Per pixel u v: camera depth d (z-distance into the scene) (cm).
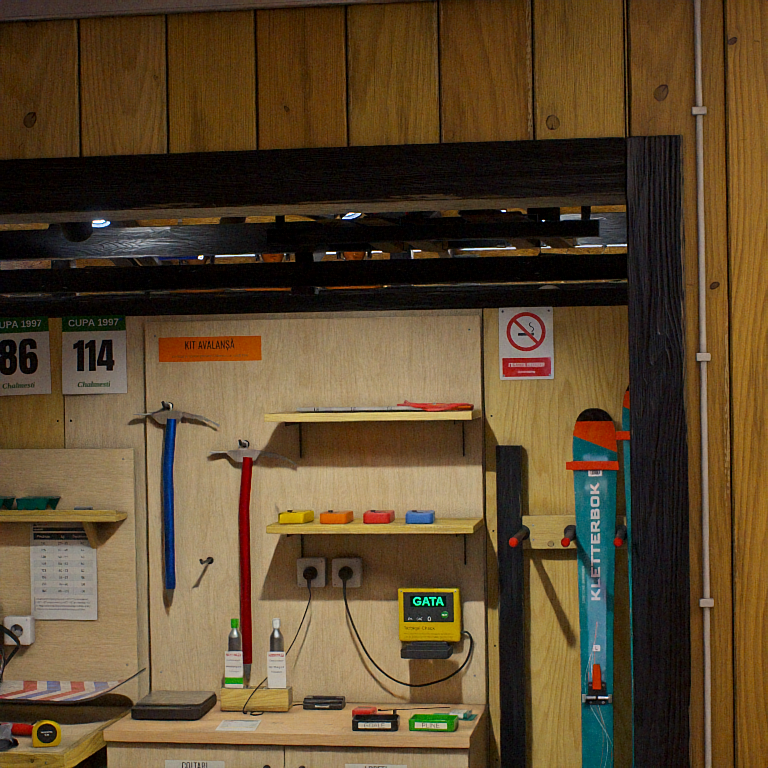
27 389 519.8
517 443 497.5
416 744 456.4
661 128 220.8
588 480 486.7
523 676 492.6
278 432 505.6
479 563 496.8
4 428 521.7
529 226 556.1
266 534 506.5
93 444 517.4
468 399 496.7
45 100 233.6
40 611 517.0
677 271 220.0
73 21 232.8
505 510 492.7
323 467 503.6
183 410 510.0
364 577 502.1
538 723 497.5
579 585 484.1
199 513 509.6
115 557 513.6
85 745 466.8
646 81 221.0
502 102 223.9
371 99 226.6
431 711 488.3
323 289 1024.4
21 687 502.7
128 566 513.0
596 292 493.4
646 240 220.5
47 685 505.7
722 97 219.6
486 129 224.3
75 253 805.0
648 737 221.2
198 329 508.9
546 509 496.4
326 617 504.0
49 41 233.4
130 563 512.9
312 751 462.0
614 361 492.9
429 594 494.5
